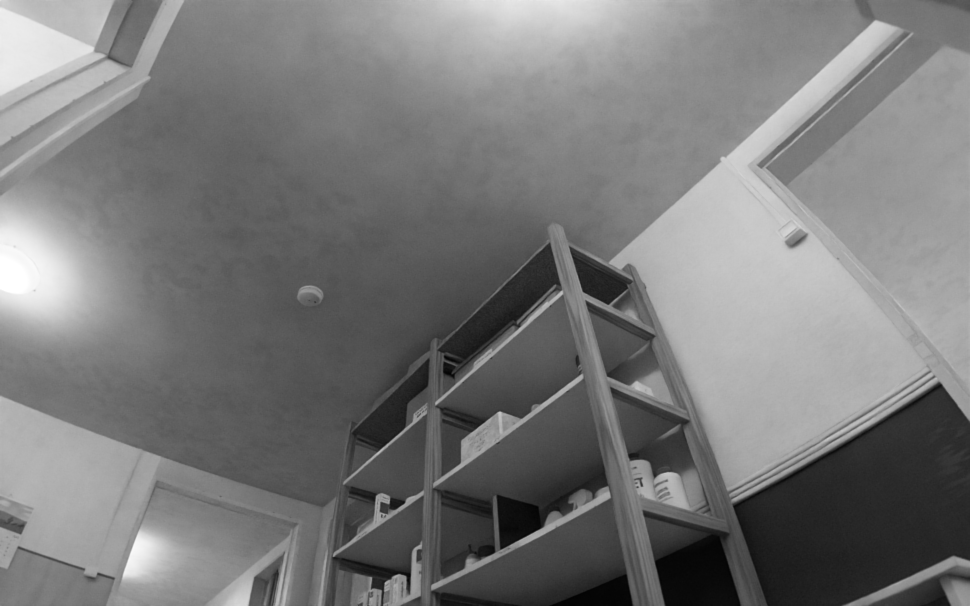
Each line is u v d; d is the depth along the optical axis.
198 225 2.201
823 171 2.099
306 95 1.861
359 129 1.960
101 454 3.093
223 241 2.261
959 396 1.002
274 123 1.925
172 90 1.809
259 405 2.980
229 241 2.262
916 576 0.741
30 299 2.425
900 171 2.090
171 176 2.042
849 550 1.051
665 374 1.715
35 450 2.850
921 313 2.661
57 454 2.920
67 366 2.750
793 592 1.101
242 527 3.972
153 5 1.423
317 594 3.129
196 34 1.680
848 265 1.393
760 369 1.503
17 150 1.152
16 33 1.469
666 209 2.222
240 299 2.475
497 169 2.090
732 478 1.403
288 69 1.792
